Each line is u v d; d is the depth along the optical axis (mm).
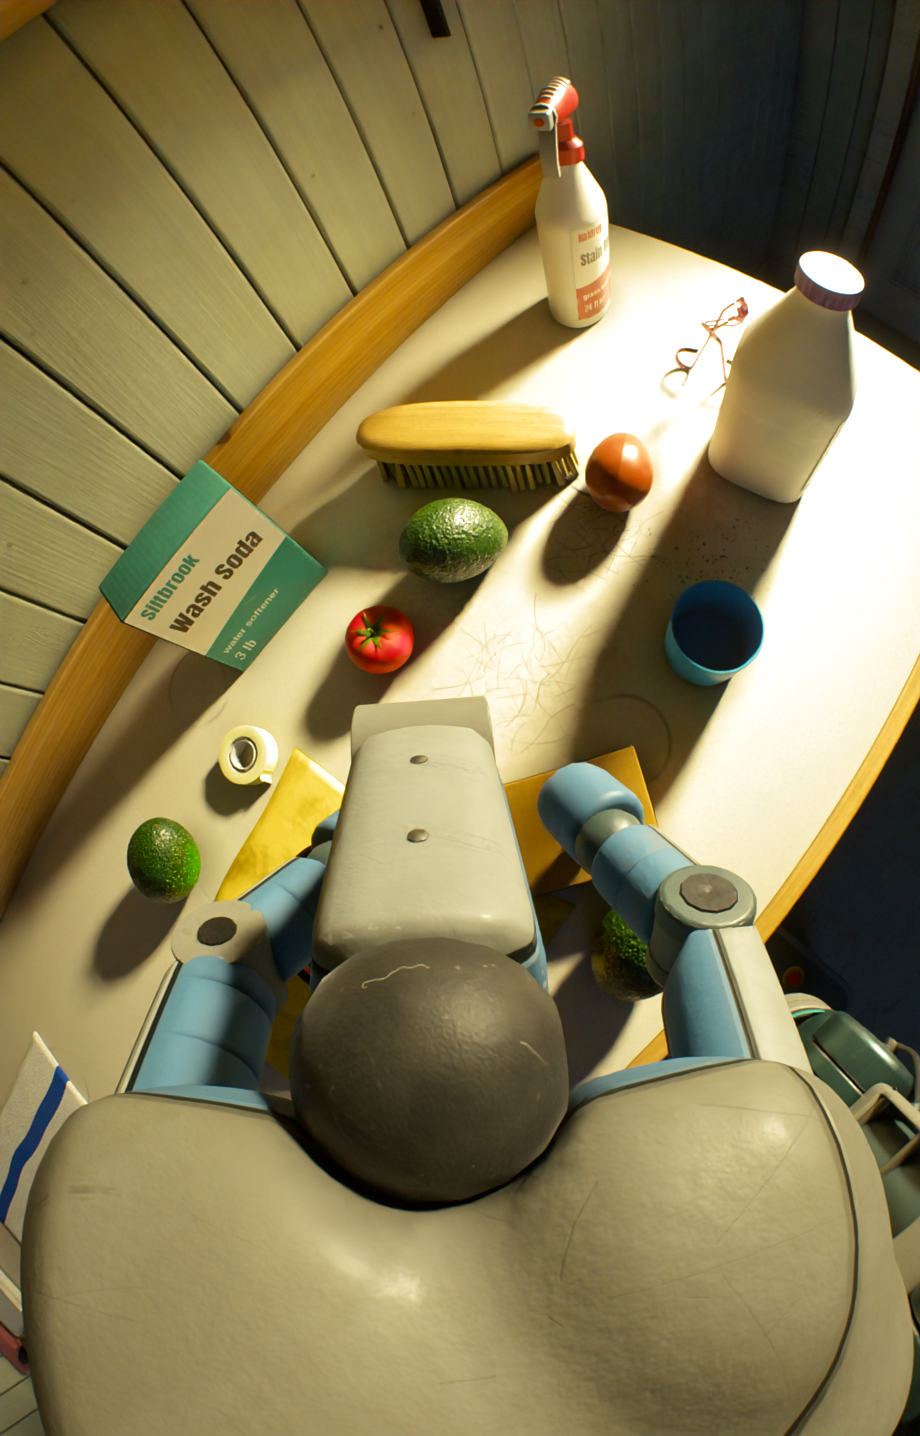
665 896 104
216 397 453
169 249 313
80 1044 515
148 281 321
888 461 407
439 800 60
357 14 224
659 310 493
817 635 406
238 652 503
